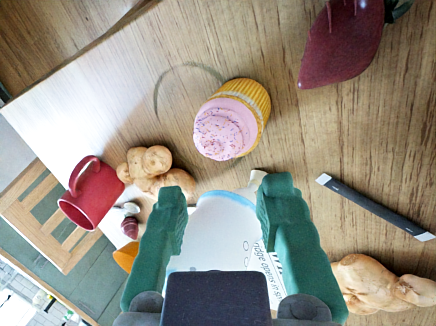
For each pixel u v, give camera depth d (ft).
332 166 0.838
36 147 1.915
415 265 0.950
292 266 0.414
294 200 0.503
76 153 1.663
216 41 0.744
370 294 1.005
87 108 1.270
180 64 0.852
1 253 6.600
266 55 0.705
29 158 6.612
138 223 1.959
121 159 1.443
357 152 0.766
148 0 2.021
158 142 1.183
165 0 0.736
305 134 0.807
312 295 0.374
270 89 0.763
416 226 0.823
